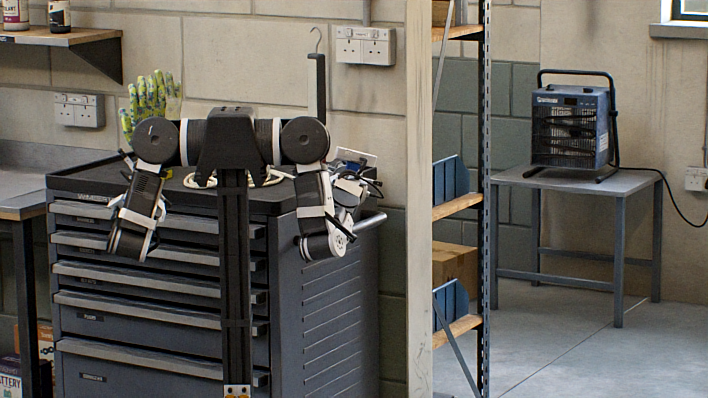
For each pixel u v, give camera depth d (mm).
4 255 4791
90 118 4480
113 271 3943
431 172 4162
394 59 4003
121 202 3683
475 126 6841
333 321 3943
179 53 4342
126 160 3722
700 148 6367
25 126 4659
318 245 3442
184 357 3909
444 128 6915
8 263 4789
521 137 6744
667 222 6492
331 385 3964
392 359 4184
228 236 3491
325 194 3446
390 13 4001
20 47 4613
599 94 6183
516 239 6841
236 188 3467
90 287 4005
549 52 6610
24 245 4179
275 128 3433
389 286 4147
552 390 5492
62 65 4548
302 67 4157
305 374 3861
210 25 4274
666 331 6131
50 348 4636
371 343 4122
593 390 5487
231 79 4273
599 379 5598
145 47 4394
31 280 4214
